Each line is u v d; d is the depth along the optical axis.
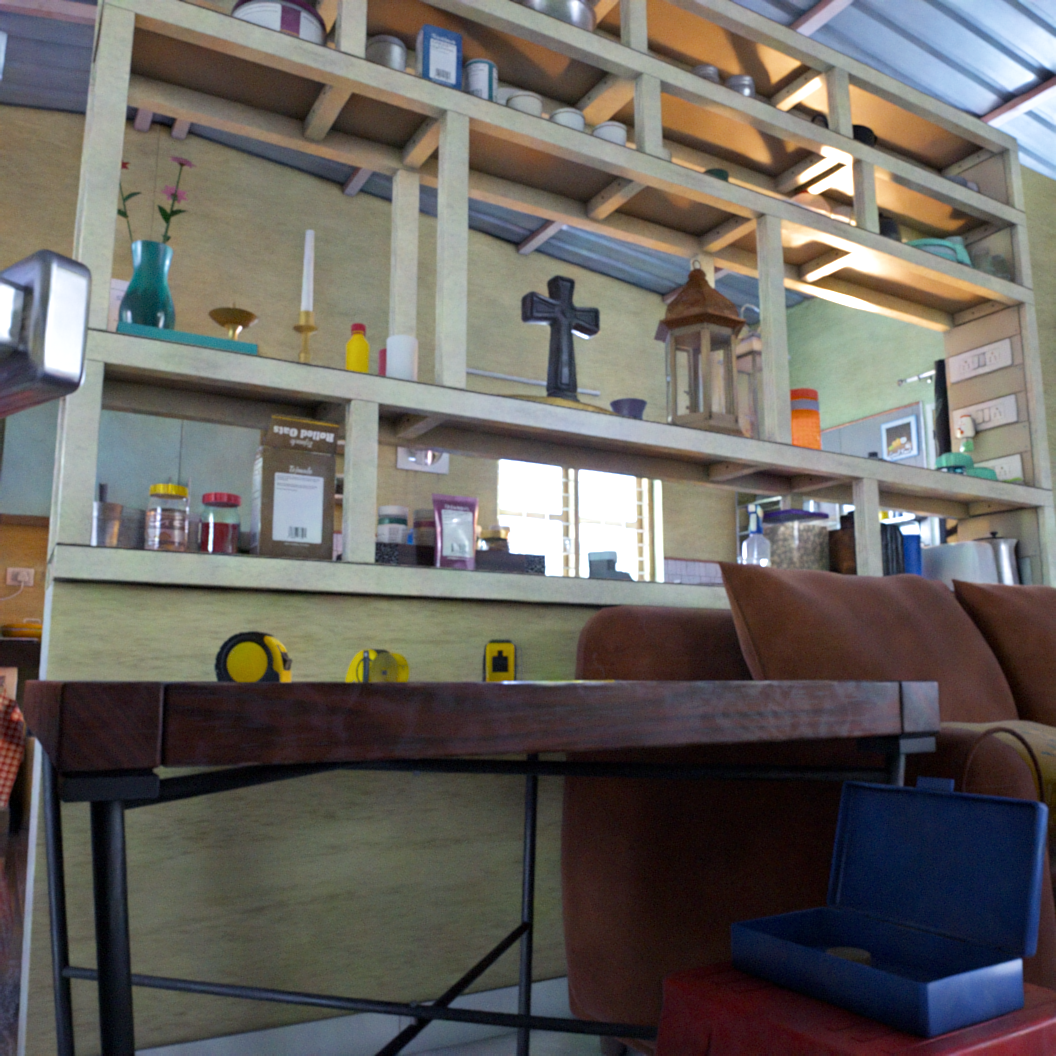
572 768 1.109
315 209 5.621
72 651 1.466
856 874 0.729
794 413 2.545
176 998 1.472
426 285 5.931
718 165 2.644
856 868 0.730
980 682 1.808
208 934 1.509
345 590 1.663
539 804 1.842
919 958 0.650
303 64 1.759
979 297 2.962
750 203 2.312
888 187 2.800
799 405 2.542
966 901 0.644
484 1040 1.705
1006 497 2.682
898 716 0.984
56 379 0.218
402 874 1.685
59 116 4.948
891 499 2.820
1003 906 0.620
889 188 2.806
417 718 0.717
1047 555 2.755
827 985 0.598
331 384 1.701
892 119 2.891
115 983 0.622
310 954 1.585
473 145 2.125
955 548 2.658
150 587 1.538
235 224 5.360
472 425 2.086
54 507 1.679
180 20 1.648
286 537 1.658
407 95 1.862
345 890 1.630
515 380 6.147
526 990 1.576
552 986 1.793
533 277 6.351
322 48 1.781
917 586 1.871
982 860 0.644
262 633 0.949
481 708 0.745
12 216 4.768
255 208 5.433
